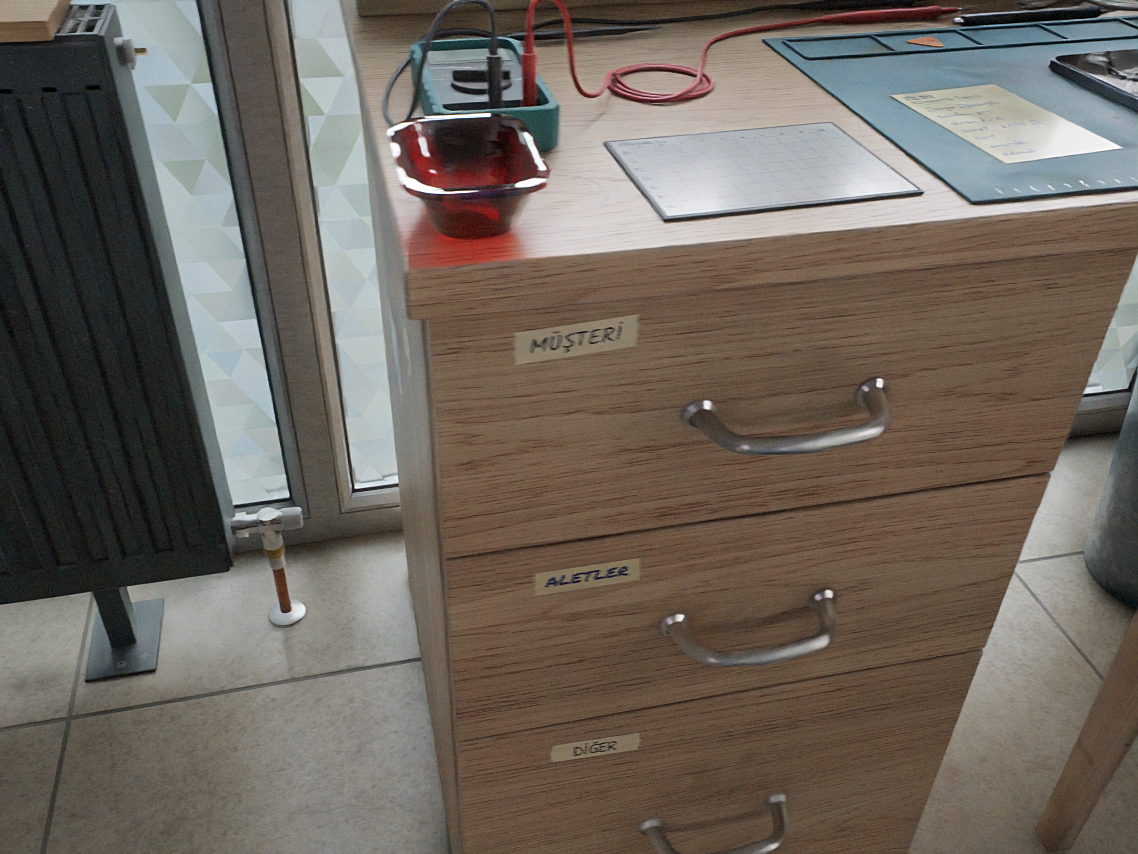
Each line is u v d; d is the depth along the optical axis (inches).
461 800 30.53
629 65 28.64
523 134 23.42
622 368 22.51
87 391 40.23
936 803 43.89
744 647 29.25
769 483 25.63
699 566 26.84
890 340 23.78
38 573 44.52
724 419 24.05
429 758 45.17
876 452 25.83
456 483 23.35
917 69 28.79
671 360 22.69
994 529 28.66
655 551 26.13
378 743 45.76
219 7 39.68
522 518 24.44
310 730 46.26
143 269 37.63
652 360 22.57
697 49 30.35
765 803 34.21
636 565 26.23
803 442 22.66
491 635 26.58
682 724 30.74
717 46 30.61
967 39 31.12
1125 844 42.62
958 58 29.62
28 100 33.71
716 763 32.35
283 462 53.59
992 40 31.05
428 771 44.65
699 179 22.53
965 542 28.71
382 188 23.02
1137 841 42.74
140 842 41.87
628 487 24.63
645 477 24.56
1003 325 24.29
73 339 38.84
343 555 55.27
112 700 47.45
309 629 51.04
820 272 21.24
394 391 42.19
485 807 30.93
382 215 33.31
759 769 33.10
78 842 41.85
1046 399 26.08
